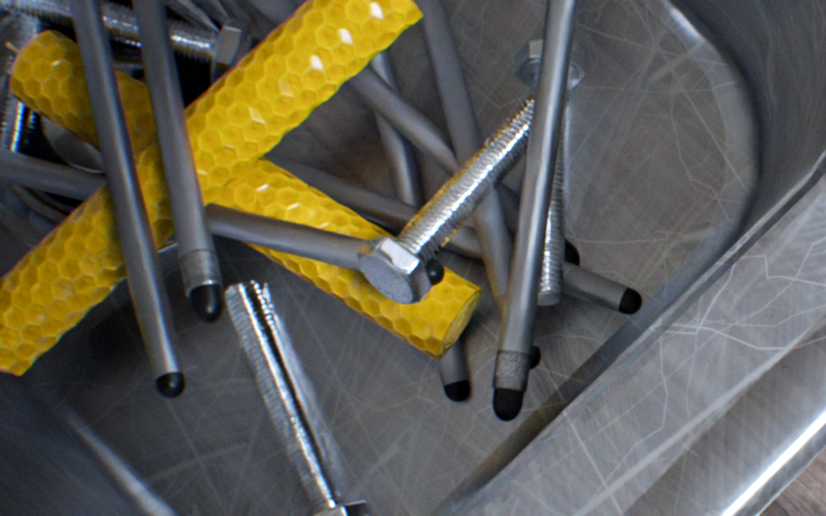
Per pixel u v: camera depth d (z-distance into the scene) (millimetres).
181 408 442
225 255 448
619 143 454
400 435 441
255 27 457
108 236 399
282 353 438
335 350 445
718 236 450
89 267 400
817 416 319
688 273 448
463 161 431
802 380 321
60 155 449
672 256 450
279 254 425
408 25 403
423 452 441
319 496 426
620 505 318
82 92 426
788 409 320
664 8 459
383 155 453
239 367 444
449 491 439
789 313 324
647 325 444
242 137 398
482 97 456
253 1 442
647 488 319
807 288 325
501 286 419
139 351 444
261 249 428
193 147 397
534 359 414
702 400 321
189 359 444
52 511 385
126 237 386
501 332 409
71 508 397
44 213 448
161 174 398
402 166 445
